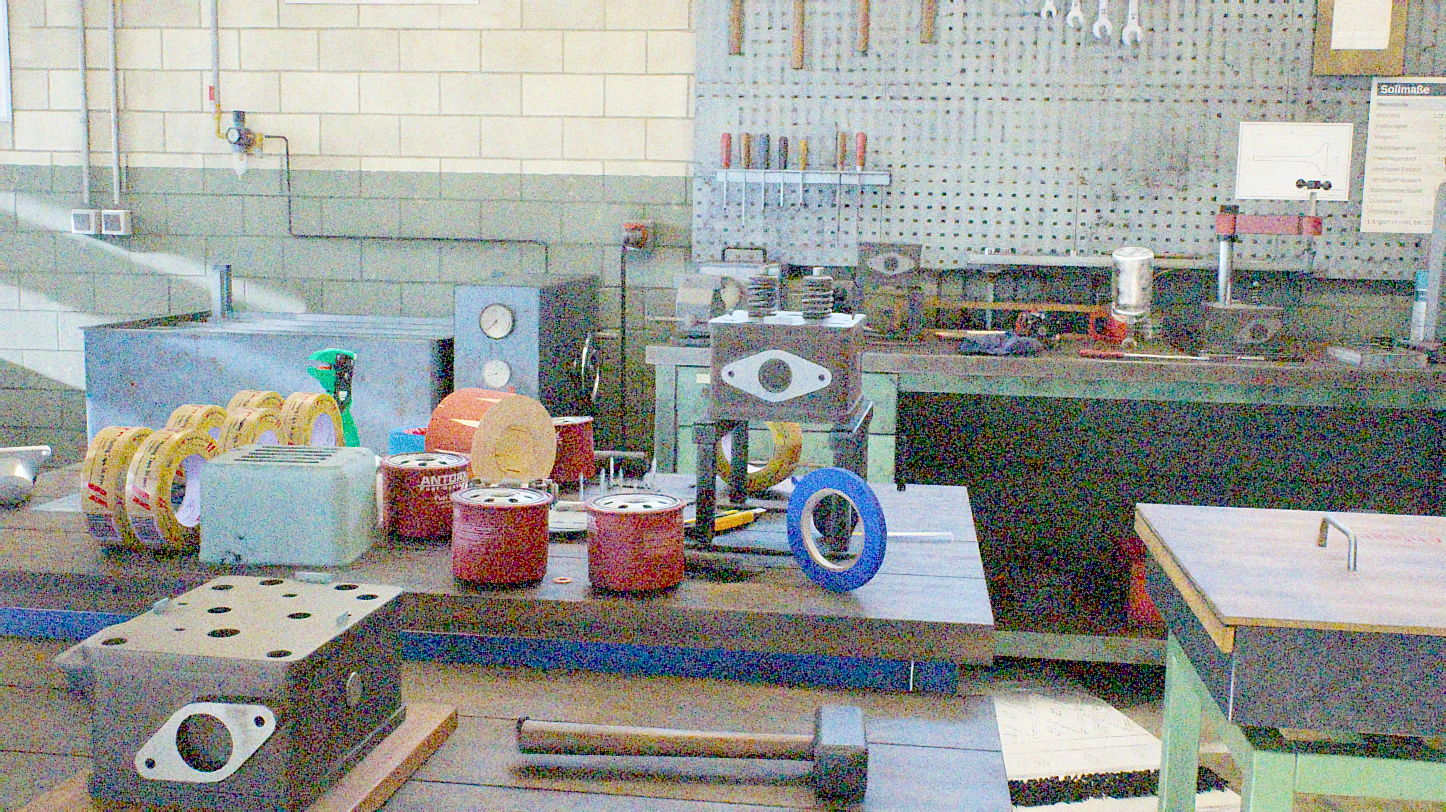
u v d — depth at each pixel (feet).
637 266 13.954
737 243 13.801
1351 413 13.279
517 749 3.776
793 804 3.462
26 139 14.588
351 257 14.311
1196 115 13.032
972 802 3.495
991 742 3.896
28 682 4.218
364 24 13.989
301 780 3.211
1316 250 13.051
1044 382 11.275
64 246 14.685
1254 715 4.423
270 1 14.079
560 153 13.907
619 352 14.088
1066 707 11.832
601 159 13.864
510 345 11.613
